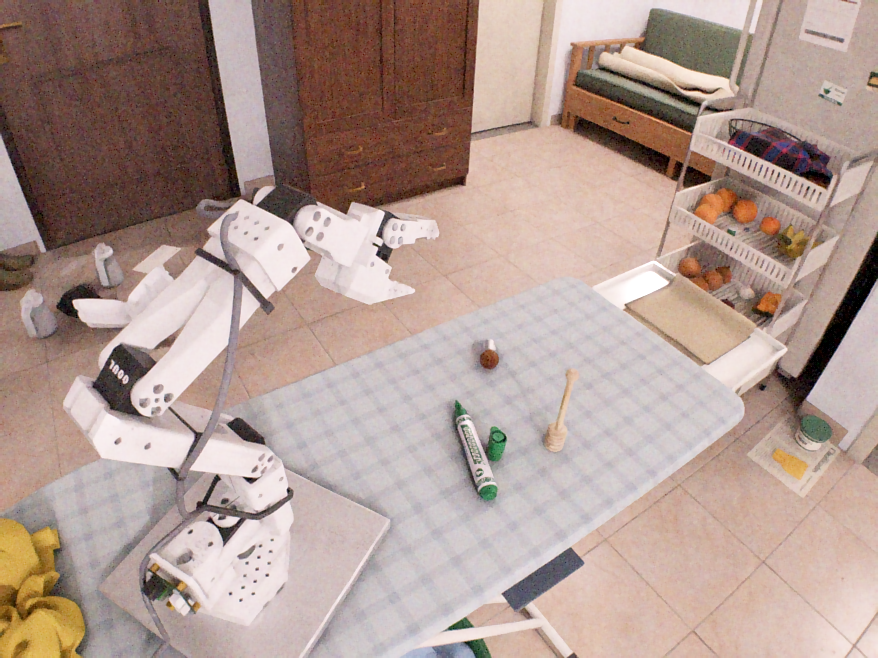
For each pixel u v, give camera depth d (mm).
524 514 513
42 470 1505
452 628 1146
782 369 1859
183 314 320
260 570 432
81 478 521
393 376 650
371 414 604
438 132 2681
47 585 412
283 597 430
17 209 2256
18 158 2144
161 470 536
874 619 1199
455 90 2603
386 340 2005
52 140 2188
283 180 2786
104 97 2224
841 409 1605
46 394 1740
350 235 354
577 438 584
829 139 1430
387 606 441
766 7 1436
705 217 1577
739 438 1678
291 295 2200
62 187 2327
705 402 627
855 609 1226
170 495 514
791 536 1403
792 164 1370
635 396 633
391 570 466
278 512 429
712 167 2908
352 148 2473
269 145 2799
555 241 2573
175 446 309
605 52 3477
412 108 2524
